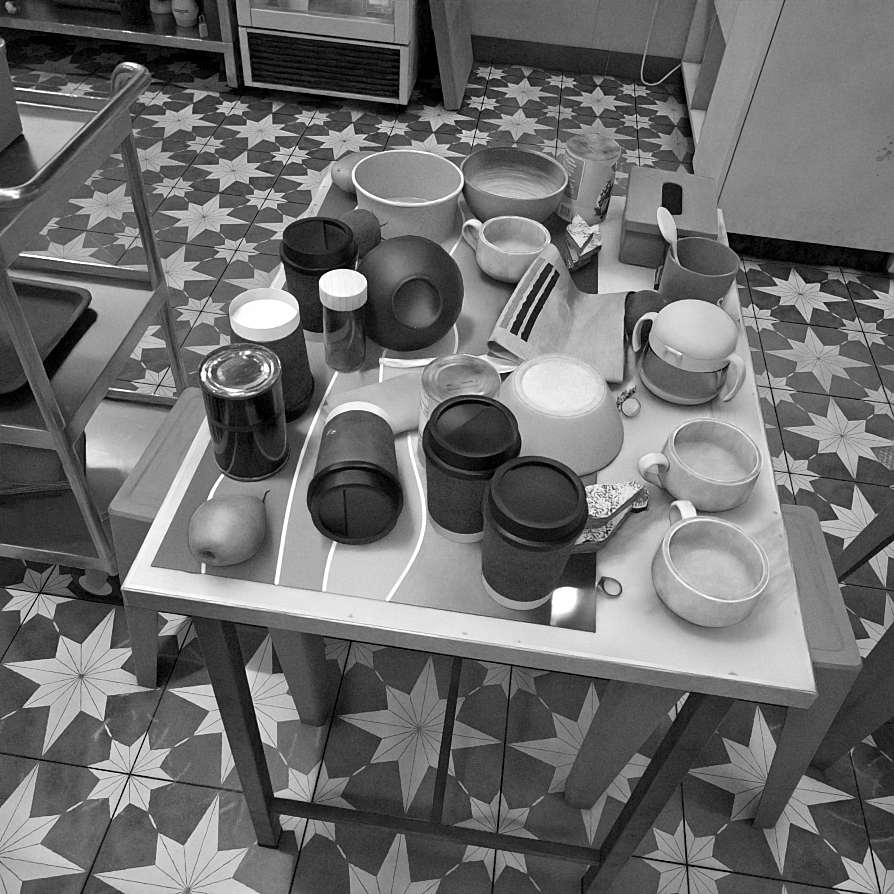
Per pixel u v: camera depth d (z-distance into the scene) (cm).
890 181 228.8
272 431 77.1
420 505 79.4
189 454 82.3
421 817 130.8
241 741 99.1
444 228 110.4
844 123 219.4
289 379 82.2
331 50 291.6
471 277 106.7
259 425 75.4
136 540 116.4
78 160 112.3
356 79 297.8
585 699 146.8
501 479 66.0
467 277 106.7
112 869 122.8
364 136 293.1
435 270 89.4
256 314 80.9
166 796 130.6
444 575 73.9
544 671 150.1
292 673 130.8
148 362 202.1
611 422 83.5
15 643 147.4
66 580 157.3
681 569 74.9
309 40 290.2
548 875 126.0
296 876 123.7
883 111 215.9
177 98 305.0
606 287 107.3
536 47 340.7
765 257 253.5
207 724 139.3
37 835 125.4
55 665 145.0
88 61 322.9
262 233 245.3
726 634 71.6
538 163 117.9
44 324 138.0
